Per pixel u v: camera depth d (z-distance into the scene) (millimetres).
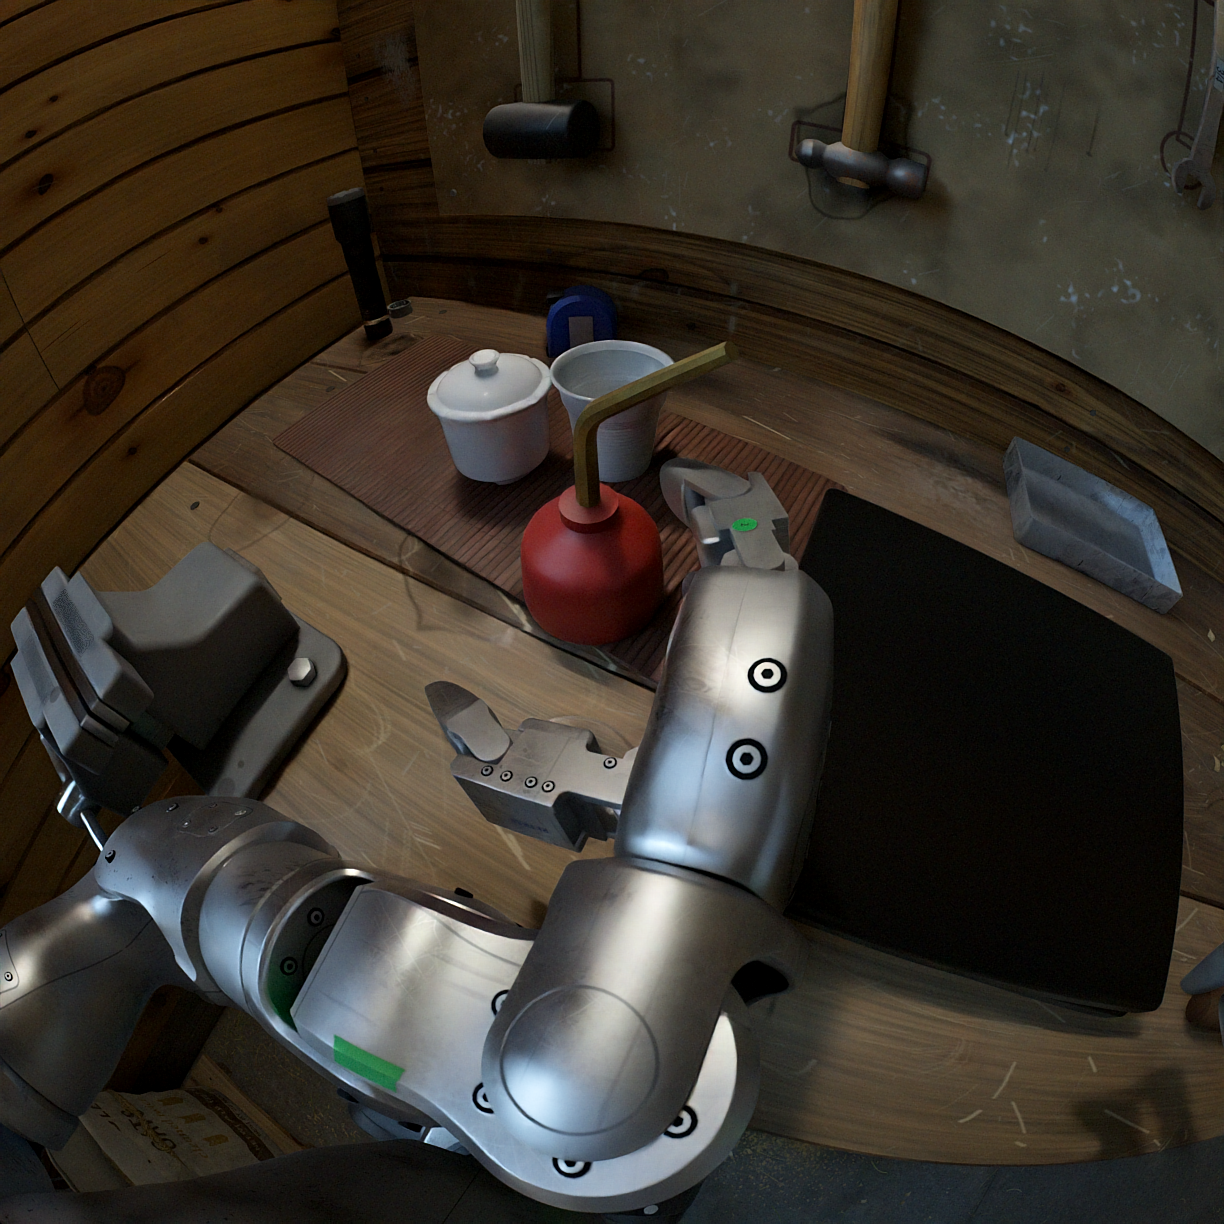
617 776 127
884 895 194
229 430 486
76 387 330
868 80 228
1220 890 177
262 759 260
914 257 352
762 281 458
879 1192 540
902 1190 530
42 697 157
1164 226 189
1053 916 175
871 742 237
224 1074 649
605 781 127
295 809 258
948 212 306
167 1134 364
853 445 442
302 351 595
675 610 332
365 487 406
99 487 400
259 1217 60
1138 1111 102
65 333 291
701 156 369
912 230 335
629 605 295
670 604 334
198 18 190
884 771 228
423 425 453
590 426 231
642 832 100
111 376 365
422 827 257
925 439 454
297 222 484
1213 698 274
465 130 422
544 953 81
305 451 441
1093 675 253
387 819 258
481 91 378
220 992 98
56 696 158
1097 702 242
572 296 471
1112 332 287
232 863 114
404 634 328
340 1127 652
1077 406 367
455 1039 72
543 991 74
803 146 294
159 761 228
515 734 151
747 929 80
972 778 223
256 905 99
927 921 184
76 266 266
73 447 352
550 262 545
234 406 536
